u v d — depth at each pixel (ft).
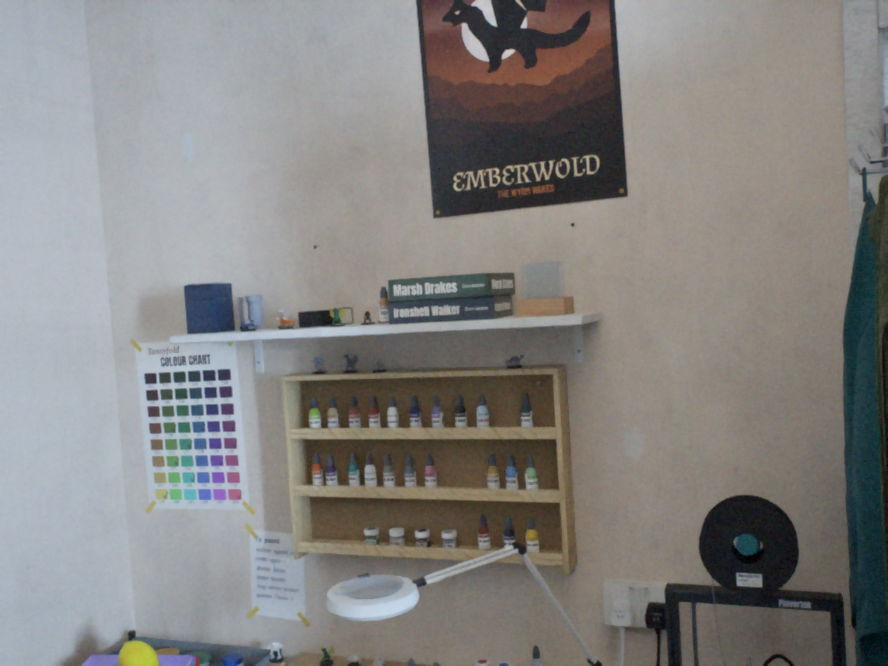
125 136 7.113
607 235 5.805
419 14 6.154
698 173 5.576
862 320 4.497
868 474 4.395
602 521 5.952
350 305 6.507
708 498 5.695
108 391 7.234
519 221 6.009
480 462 6.211
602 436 5.911
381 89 6.299
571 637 6.086
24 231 6.492
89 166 7.139
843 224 5.304
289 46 6.534
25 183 6.520
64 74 6.929
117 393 7.325
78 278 6.974
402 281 5.738
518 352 6.077
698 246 5.607
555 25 5.827
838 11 5.235
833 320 5.361
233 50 6.705
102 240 7.241
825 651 5.511
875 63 5.145
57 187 6.810
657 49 5.612
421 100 6.198
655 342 5.744
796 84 5.342
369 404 6.488
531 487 5.918
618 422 5.866
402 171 6.286
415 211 6.273
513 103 5.964
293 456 6.523
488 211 6.076
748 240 5.499
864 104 5.179
